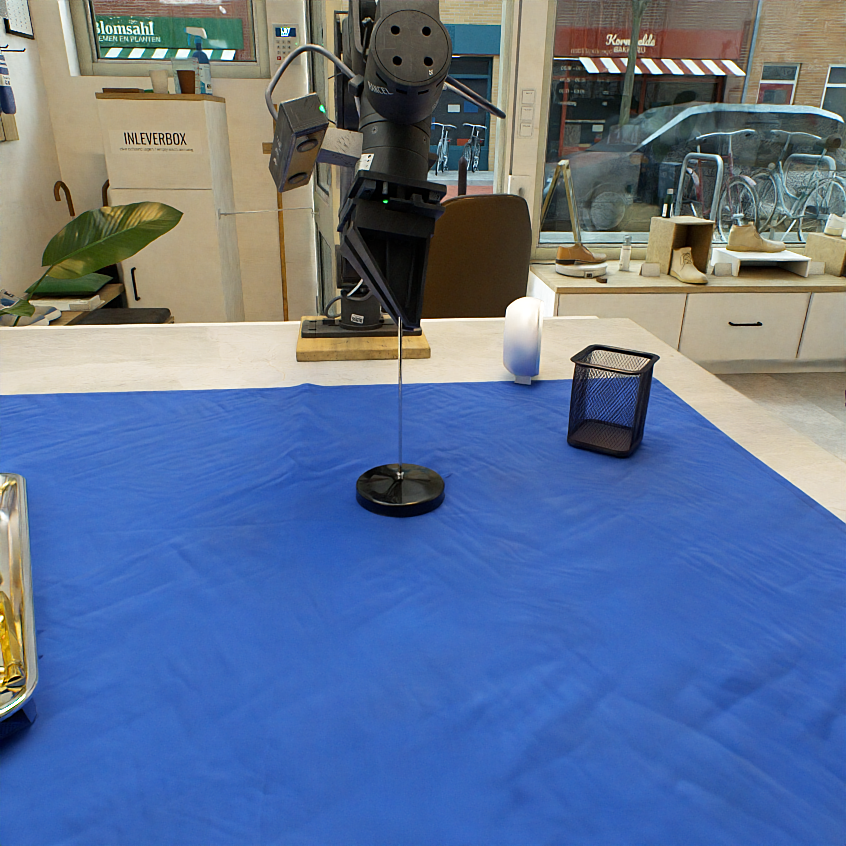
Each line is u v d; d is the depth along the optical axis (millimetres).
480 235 2329
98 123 3239
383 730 412
